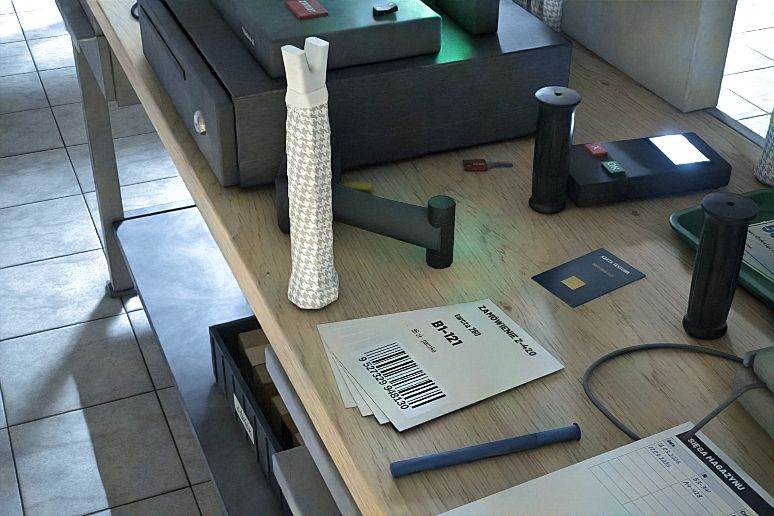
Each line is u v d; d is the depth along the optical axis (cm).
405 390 80.3
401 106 107.0
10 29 396.7
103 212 242.4
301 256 86.5
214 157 104.3
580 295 91.1
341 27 103.2
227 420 189.0
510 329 86.7
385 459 74.6
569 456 74.9
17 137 323.6
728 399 75.4
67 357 235.4
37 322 246.0
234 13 109.9
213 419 189.2
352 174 108.8
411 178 108.2
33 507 198.4
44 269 264.2
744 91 355.1
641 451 73.7
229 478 177.2
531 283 92.7
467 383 81.0
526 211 102.9
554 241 98.4
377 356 83.7
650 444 74.2
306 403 83.9
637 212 102.9
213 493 201.7
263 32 102.1
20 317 247.6
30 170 306.4
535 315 88.8
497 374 81.9
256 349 187.7
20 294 255.3
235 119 100.8
